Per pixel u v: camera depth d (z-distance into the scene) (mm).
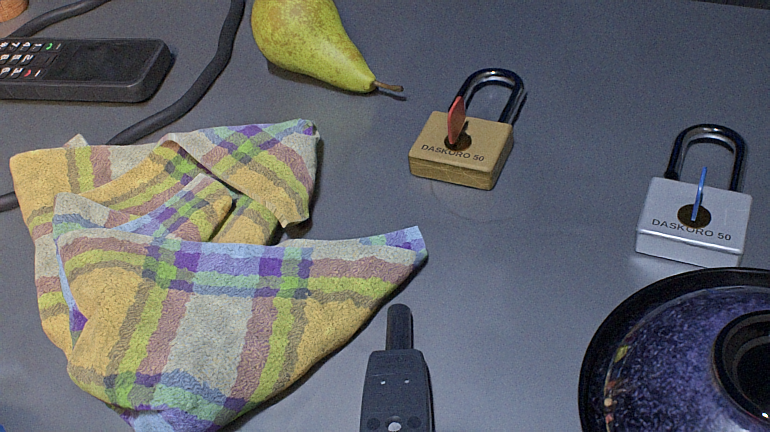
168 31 607
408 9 589
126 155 497
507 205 442
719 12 542
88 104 553
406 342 372
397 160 478
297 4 508
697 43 522
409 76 533
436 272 415
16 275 449
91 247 387
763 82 488
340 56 512
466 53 543
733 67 501
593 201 437
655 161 452
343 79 514
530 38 547
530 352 376
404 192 458
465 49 547
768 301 306
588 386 317
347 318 383
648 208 406
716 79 495
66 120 544
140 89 533
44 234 436
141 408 333
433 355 381
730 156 448
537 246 419
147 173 478
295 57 517
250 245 404
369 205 454
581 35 542
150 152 481
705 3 551
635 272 400
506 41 548
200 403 341
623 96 494
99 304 357
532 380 365
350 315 384
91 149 491
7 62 567
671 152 440
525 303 395
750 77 492
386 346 372
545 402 357
